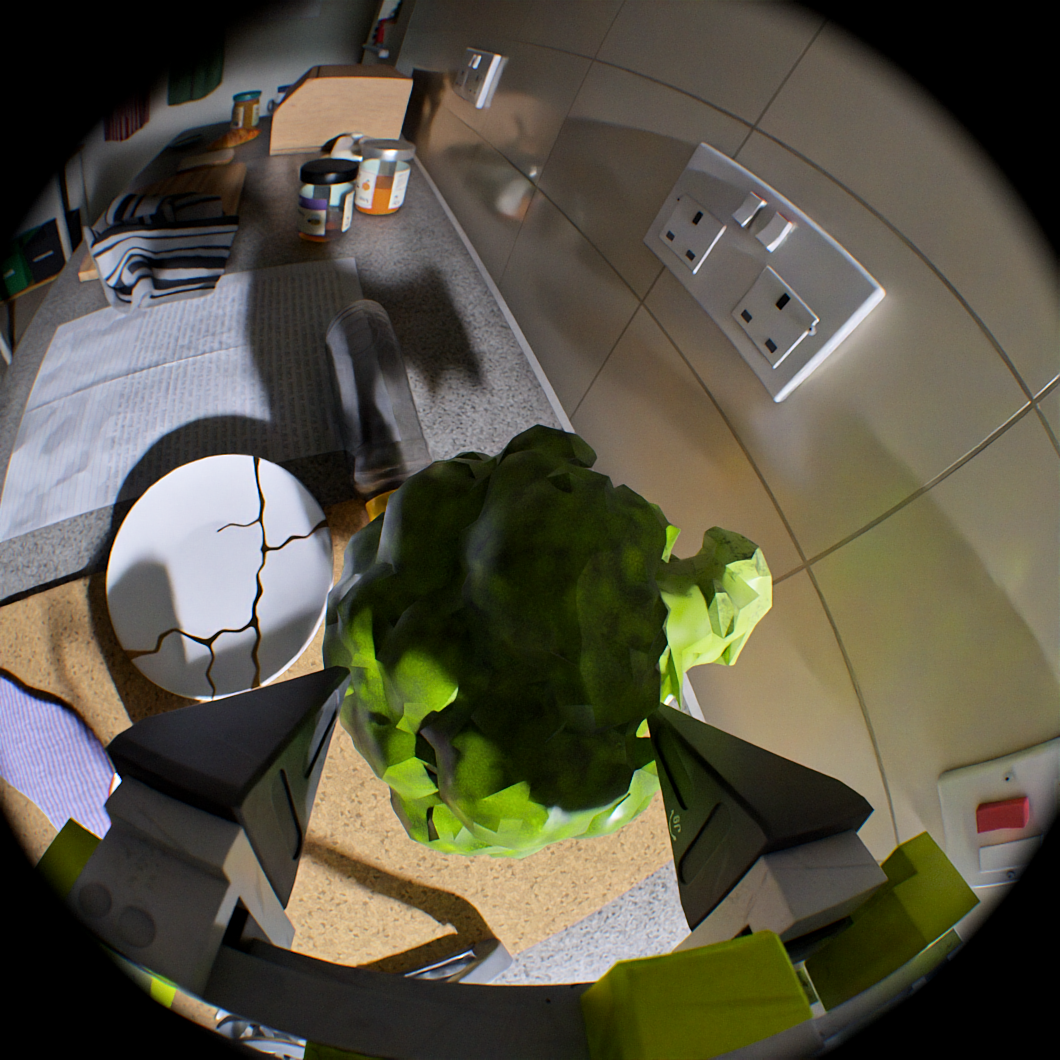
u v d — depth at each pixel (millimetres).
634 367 299
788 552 218
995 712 107
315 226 393
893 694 163
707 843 66
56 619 172
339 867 185
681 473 282
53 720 142
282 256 391
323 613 232
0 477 178
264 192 454
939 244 98
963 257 90
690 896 63
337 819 199
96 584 196
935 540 139
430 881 198
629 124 222
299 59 1061
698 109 172
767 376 198
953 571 132
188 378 289
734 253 191
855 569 181
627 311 290
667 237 226
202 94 916
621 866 232
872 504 168
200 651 206
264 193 452
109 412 248
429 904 190
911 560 152
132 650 179
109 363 264
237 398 297
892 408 148
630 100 210
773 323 185
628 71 197
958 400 117
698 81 159
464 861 209
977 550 120
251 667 209
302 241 413
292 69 1101
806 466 198
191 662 199
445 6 387
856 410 165
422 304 412
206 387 292
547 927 200
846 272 140
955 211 83
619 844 239
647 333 279
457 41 390
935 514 138
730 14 107
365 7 899
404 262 441
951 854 107
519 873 214
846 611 188
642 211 246
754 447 226
